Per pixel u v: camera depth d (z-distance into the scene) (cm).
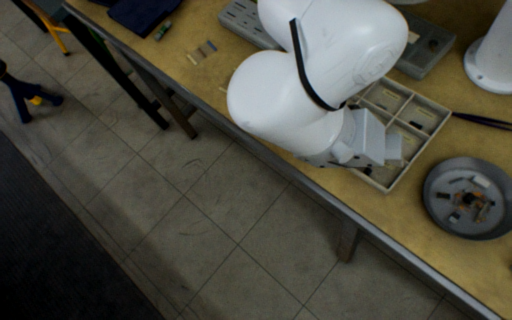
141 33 82.2
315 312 127.1
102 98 184.8
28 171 175.0
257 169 152.6
